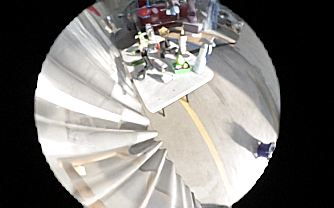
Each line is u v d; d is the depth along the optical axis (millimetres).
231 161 691
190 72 468
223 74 1148
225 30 1781
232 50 1281
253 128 699
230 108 959
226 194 416
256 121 701
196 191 665
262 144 419
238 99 949
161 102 447
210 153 855
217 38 1552
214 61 1276
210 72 439
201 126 1010
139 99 1342
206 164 813
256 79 872
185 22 484
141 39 536
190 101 1151
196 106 1109
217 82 1135
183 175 836
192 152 929
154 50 617
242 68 1064
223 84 1097
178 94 440
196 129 1015
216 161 782
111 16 2690
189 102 1150
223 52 1312
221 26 2010
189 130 1034
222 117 962
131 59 642
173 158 959
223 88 1079
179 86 453
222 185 561
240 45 964
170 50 498
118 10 2437
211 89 1127
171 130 1089
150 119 1199
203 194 599
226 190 469
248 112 821
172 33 694
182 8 911
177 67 438
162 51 483
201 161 851
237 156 679
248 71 995
